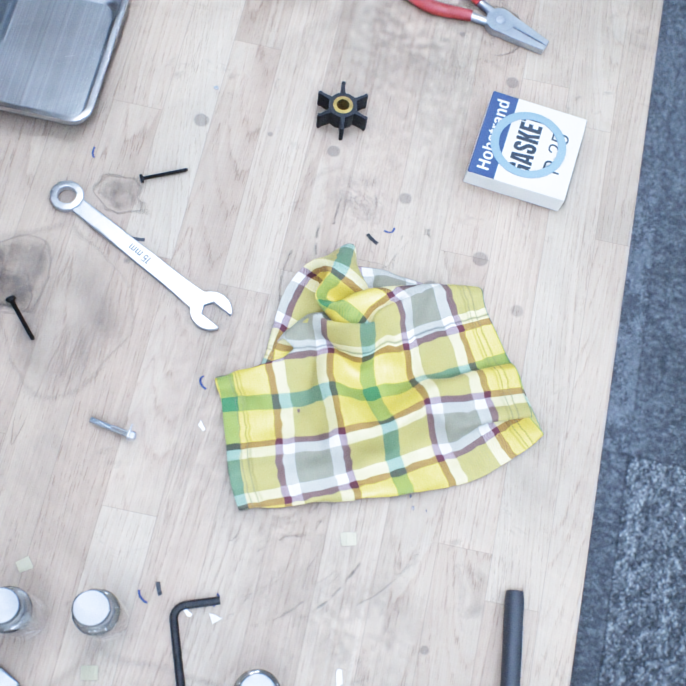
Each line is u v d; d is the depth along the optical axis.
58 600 0.895
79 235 0.996
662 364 1.976
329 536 0.930
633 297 2.012
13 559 0.902
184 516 0.925
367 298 0.955
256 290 0.994
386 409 0.946
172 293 0.986
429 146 1.054
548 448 0.970
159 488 0.931
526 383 0.987
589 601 1.832
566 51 1.101
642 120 1.083
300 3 1.092
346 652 0.901
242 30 1.077
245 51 1.070
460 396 0.955
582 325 1.009
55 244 0.991
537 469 0.963
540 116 1.048
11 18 1.058
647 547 1.869
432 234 1.025
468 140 1.060
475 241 1.027
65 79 1.043
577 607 0.929
